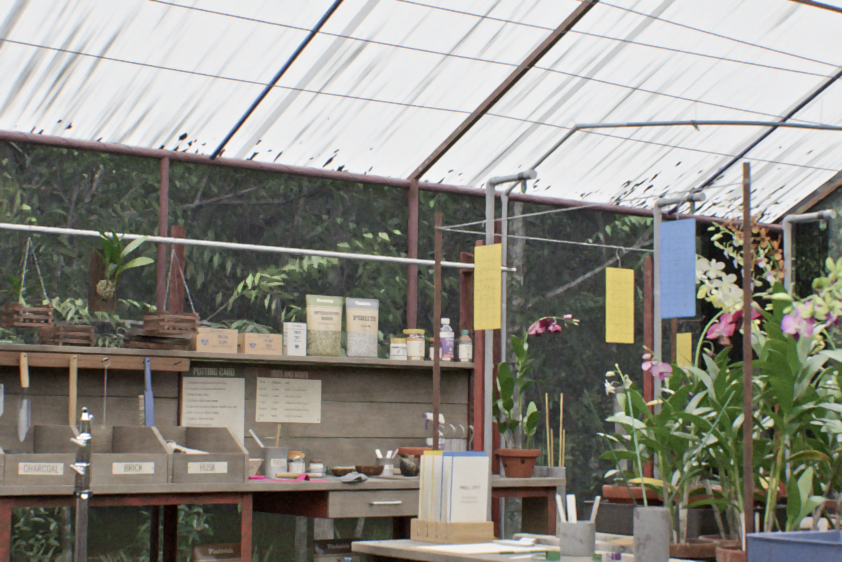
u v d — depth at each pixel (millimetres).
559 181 7328
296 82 6071
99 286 5562
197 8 5422
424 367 6703
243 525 5527
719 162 7547
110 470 5242
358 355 6437
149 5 5437
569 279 7447
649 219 7775
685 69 6697
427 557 3436
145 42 5620
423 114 6517
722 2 6309
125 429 5649
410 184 6875
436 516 3721
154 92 5909
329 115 6340
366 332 6470
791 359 3239
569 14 6134
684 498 3509
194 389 6090
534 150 7008
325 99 6228
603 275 7575
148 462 5324
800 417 3348
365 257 6232
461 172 7034
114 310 5617
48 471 5115
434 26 5965
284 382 6327
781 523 3981
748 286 3102
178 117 6097
